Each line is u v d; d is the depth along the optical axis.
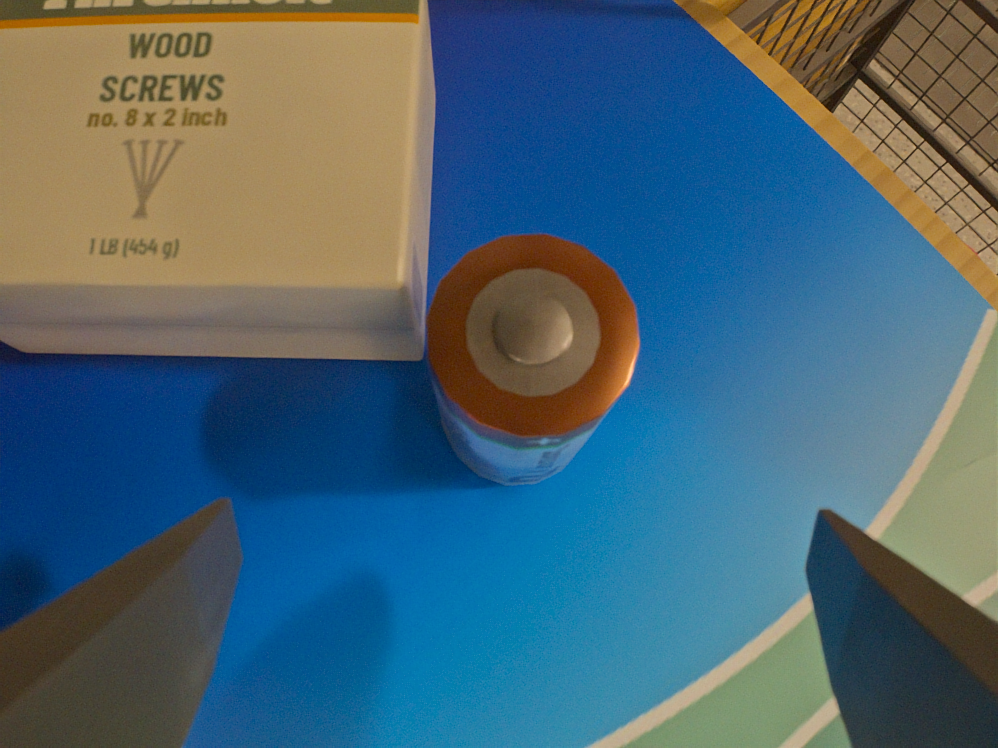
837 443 0.178
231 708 0.161
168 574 0.084
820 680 0.165
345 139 0.141
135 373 0.179
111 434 0.175
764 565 0.171
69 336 0.166
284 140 0.140
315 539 0.170
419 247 0.161
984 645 0.069
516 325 0.119
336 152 0.140
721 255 0.189
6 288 0.136
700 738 0.161
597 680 0.164
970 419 0.180
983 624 0.073
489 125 0.196
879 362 0.183
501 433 0.117
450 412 0.127
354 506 0.172
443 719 0.162
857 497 0.175
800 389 0.181
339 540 0.170
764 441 0.178
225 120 0.141
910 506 0.174
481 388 0.118
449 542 0.171
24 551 0.168
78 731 0.070
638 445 0.177
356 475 0.174
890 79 1.253
